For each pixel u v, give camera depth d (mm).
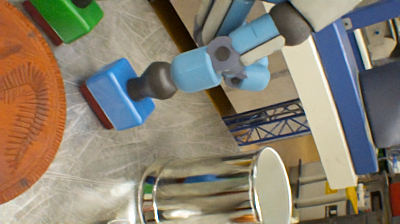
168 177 320
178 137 402
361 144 518
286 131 2188
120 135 322
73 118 279
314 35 473
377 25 7449
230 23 138
